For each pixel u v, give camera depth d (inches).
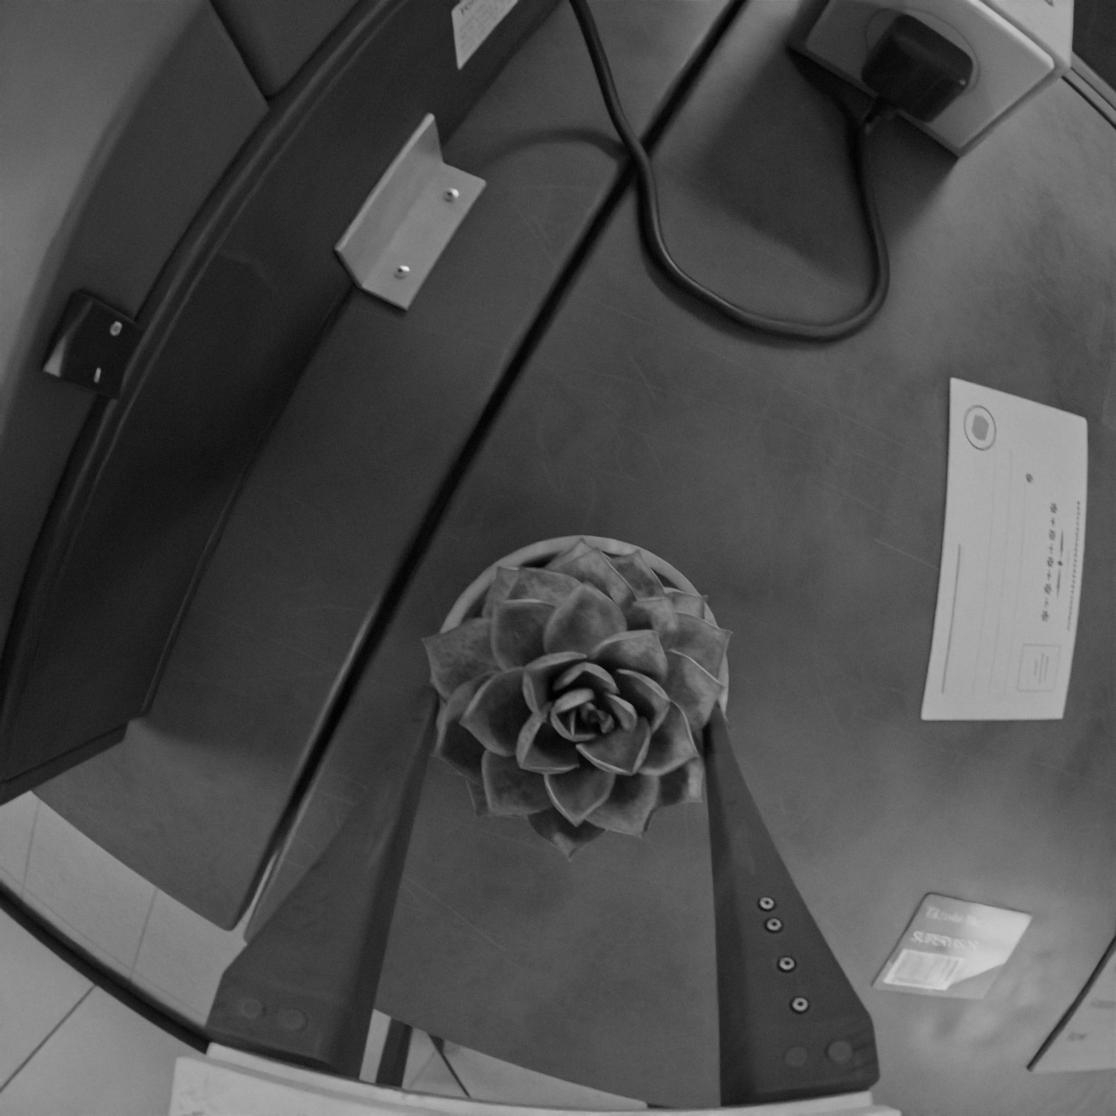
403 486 10.14
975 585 10.55
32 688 6.03
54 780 9.88
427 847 10.21
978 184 10.53
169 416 6.79
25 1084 24.77
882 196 10.43
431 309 10.12
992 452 10.54
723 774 5.95
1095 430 10.69
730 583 10.36
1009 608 10.61
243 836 10.07
